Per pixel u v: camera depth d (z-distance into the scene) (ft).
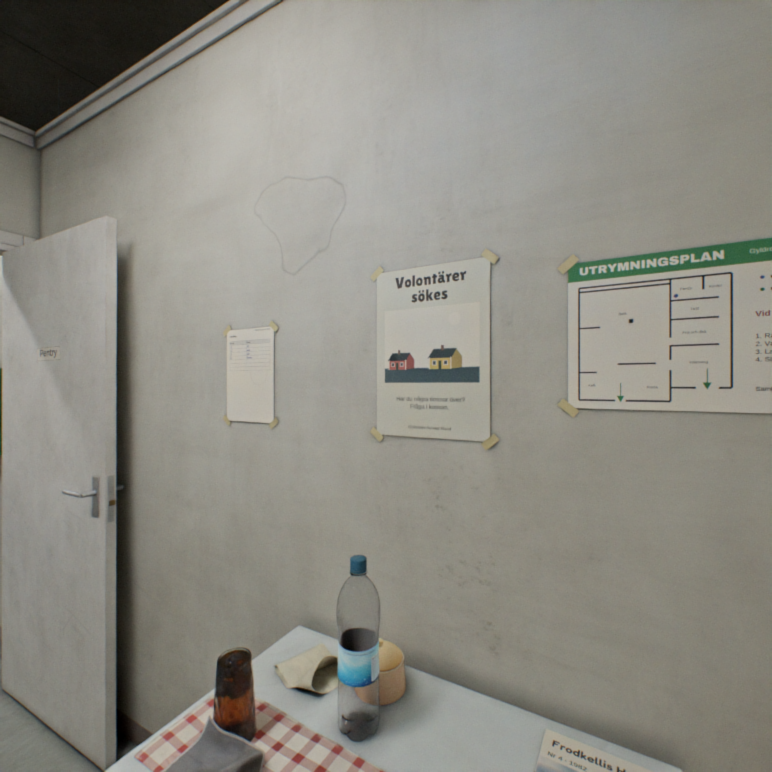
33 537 5.840
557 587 2.860
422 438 3.362
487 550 3.100
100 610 5.009
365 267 3.631
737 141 2.383
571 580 2.816
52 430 5.579
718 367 2.417
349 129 3.716
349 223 3.715
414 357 3.382
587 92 2.766
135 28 7.897
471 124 3.159
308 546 3.950
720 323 2.412
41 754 5.235
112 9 7.494
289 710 2.886
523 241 2.970
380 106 3.557
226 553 4.520
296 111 4.025
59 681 5.487
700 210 2.468
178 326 4.937
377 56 3.572
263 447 4.243
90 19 7.698
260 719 2.794
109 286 4.997
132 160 5.422
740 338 2.368
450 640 3.245
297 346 4.017
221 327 4.560
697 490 2.476
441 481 3.281
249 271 4.344
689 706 2.497
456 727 2.746
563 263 2.826
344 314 3.742
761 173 2.332
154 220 5.179
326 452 3.843
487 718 2.821
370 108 3.607
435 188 3.305
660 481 2.567
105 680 4.965
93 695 5.086
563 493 2.840
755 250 2.335
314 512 3.914
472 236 3.155
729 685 2.405
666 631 2.553
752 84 2.351
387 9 3.523
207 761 2.479
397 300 3.460
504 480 3.037
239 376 4.400
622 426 2.667
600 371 2.717
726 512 2.410
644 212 2.607
